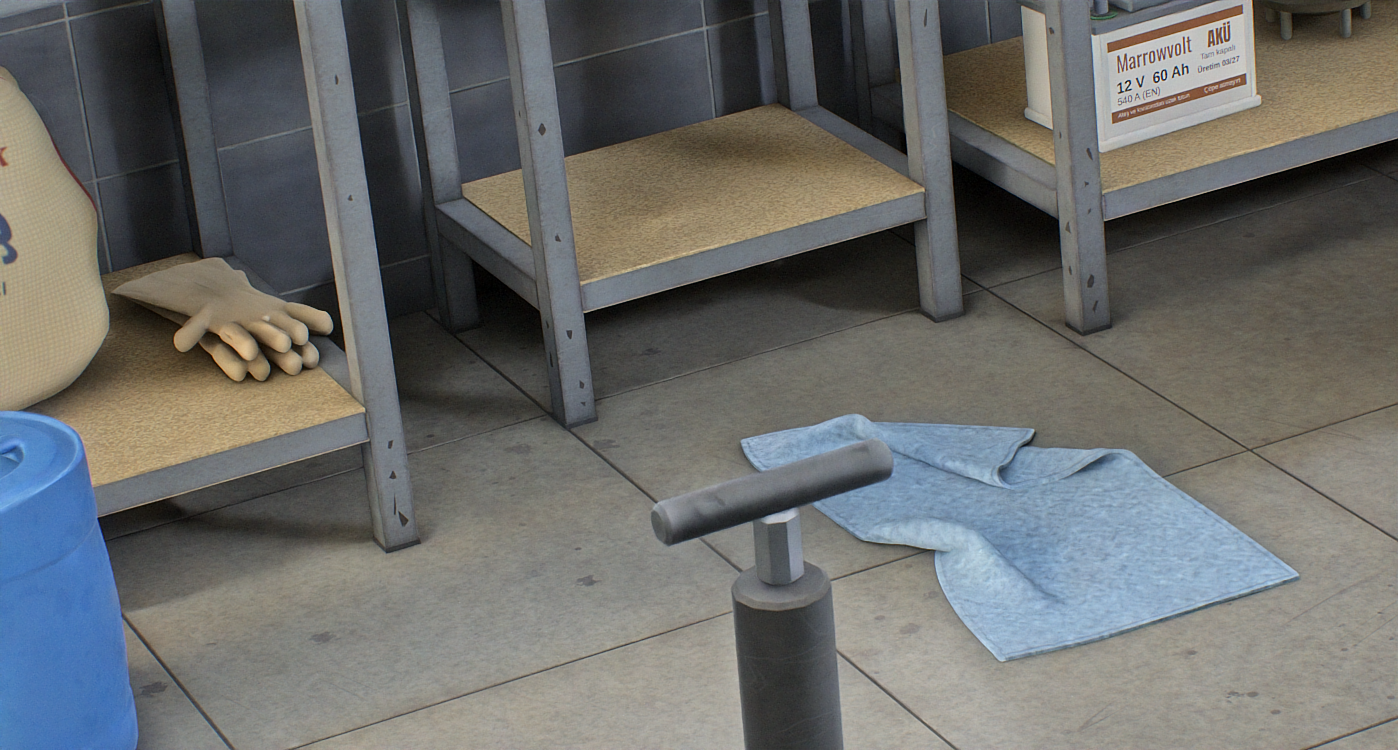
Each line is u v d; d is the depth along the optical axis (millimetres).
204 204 4695
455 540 4336
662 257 4574
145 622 4225
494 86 4917
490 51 4899
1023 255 4939
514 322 4906
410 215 4923
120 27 4673
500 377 4748
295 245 4866
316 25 4084
